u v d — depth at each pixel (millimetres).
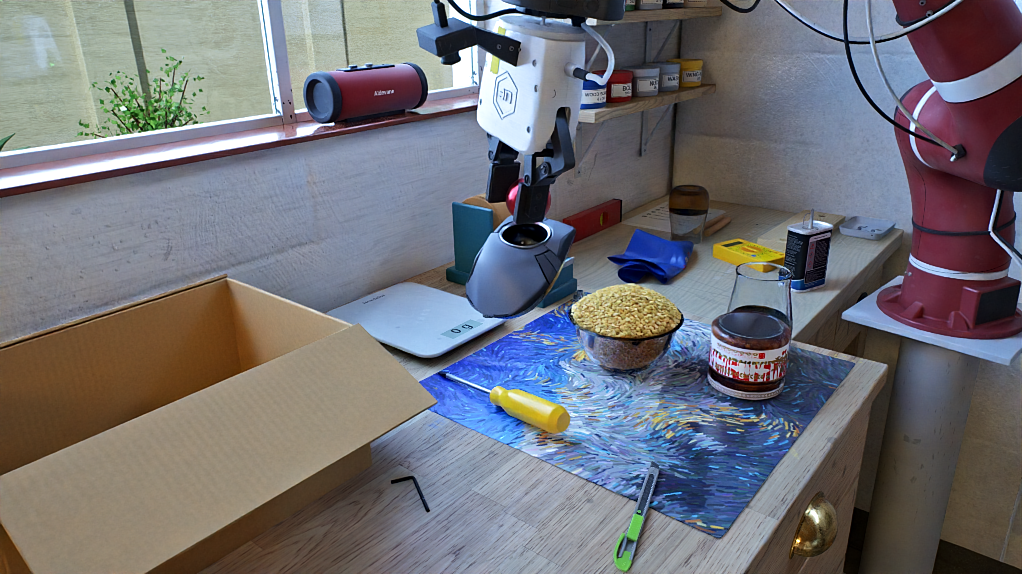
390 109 1145
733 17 1692
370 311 1042
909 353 1224
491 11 1372
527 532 631
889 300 1227
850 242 1495
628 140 1700
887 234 1538
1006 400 1565
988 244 1102
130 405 746
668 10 1477
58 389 689
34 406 676
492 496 678
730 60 1726
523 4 589
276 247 1023
